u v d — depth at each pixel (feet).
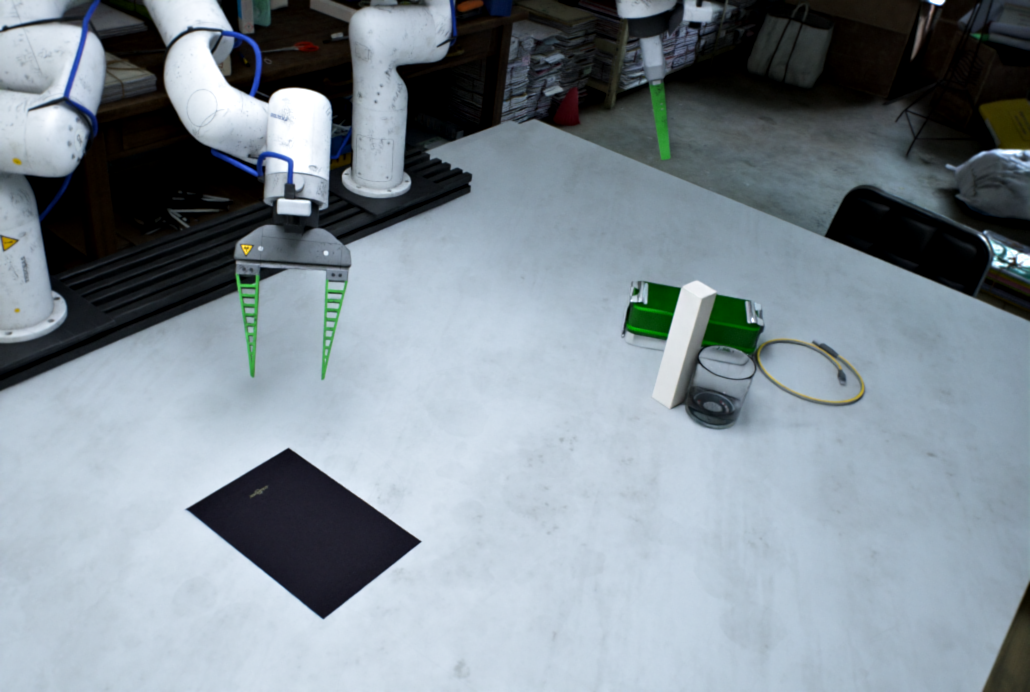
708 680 3.237
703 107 16.759
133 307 4.373
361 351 4.539
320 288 4.951
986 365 5.147
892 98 18.543
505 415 4.274
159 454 3.798
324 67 9.105
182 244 4.889
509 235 5.698
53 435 3.811
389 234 5.522
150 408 4.017
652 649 3.313
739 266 5.733
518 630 3.307
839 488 4.151
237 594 3.284
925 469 4.336
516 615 3.359
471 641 3.244
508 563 3.552
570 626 3.349
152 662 3.024
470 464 3.976
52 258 8.889
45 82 3.710
